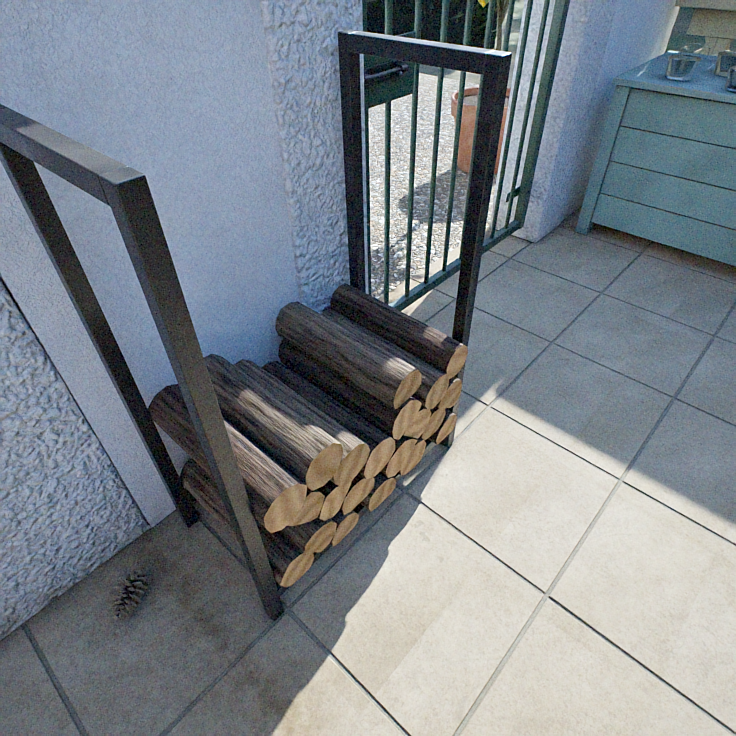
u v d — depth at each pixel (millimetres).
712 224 1619
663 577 941
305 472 716
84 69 596
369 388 863
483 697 807
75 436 814
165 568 974
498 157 2302
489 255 1821
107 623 901
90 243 691
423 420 960
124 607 890
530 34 1524
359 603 917
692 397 1280
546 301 1603
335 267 1082
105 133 645
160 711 799
